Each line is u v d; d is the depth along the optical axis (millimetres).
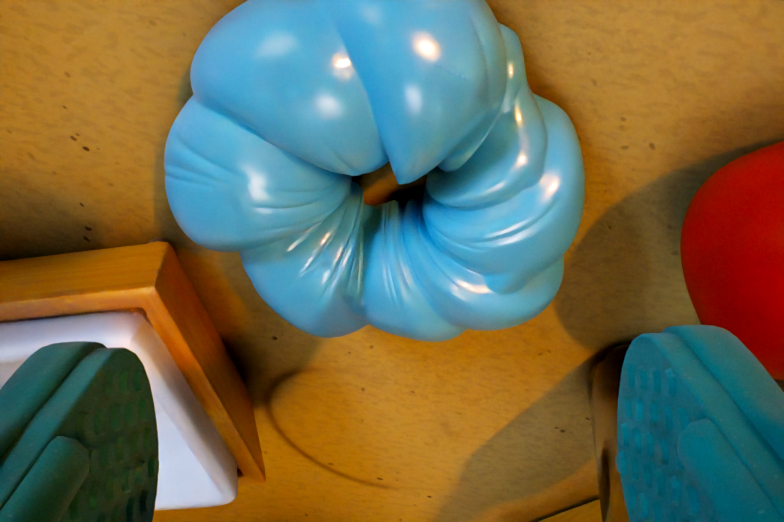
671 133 206
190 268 258
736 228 174
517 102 183
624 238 232
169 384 224
